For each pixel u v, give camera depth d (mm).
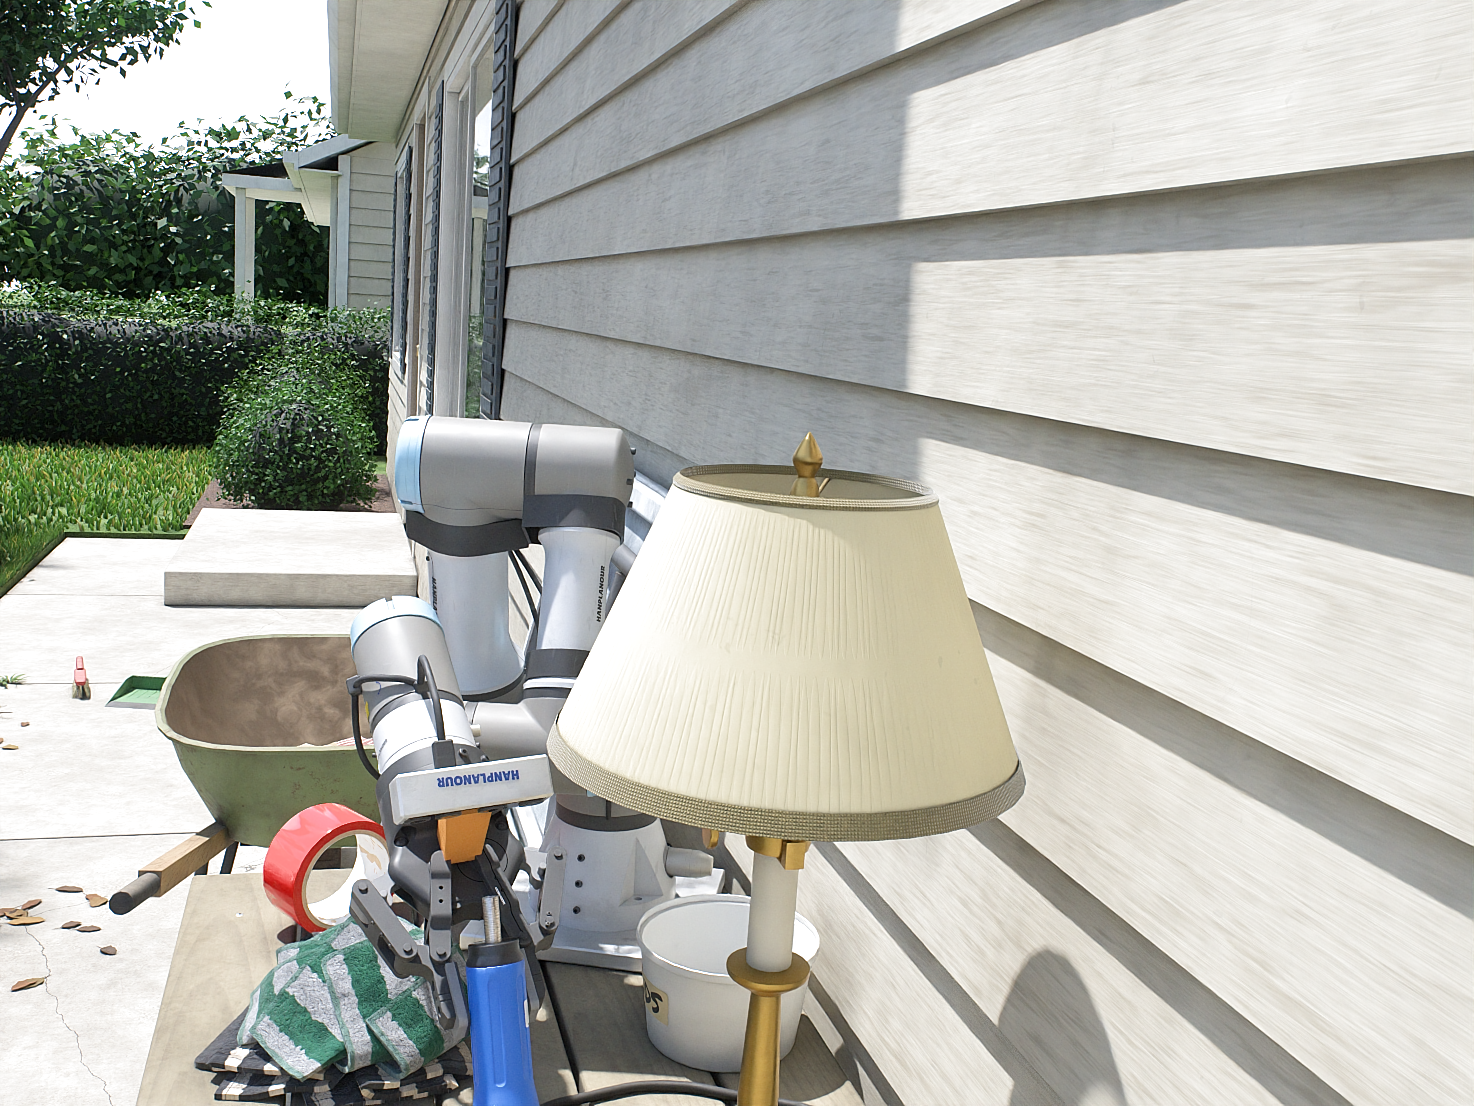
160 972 2783
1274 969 560
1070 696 729
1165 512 649
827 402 1101
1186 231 641
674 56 1643
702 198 1477
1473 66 473
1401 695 499
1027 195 770
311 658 3160
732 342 1341
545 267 2626
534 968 809
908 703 609
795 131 1192
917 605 624
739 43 1363
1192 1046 620
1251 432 578
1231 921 588
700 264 1497
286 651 3152
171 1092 906
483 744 983
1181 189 643
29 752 3987
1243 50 597
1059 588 731
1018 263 795
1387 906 508
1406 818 505
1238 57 600
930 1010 885
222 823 2523
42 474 8852
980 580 817
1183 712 636
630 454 1059
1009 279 803
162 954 2857
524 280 2899
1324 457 535
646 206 1749
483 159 4295
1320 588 545
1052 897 744
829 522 615
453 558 1068
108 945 2880
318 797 2470
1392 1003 501
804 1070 983
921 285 923
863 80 1045
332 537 6884
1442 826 475
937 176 891
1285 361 563
